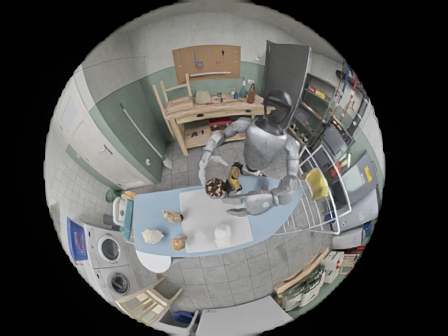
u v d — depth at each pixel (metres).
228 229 0.342
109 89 0.346
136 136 0.973
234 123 0.463
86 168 0.665
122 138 0.710
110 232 0.674
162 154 1.781
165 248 0.354
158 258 0.432
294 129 1.954
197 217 0.445
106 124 0.461
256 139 0.431
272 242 0.953
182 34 0.363
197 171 1.610
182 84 1.127
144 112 1.138
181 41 0.476
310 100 1.180
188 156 1.789
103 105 0.354
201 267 0.848
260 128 0.399
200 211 0.460
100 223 0.764
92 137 0.448
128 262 0.666
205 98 1.126
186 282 0.692
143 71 0.703
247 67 0.973
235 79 1.176
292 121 2.058
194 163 1.697
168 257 0.451
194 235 0.397
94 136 0.456
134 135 0.930
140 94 0.943
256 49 0.641
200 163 0.438
